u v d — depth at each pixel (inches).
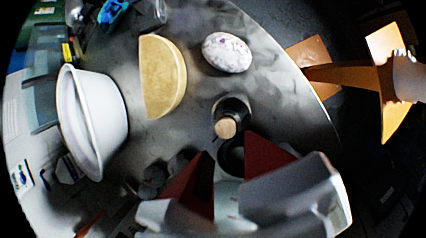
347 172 40.48
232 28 6.35
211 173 3.01
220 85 7.40
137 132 9.70
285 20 31.97
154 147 9.71
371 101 30.15
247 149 2.26
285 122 7.23
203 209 2.23
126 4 6.10
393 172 15.41
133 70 8.24
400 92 4.37
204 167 2.89
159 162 10.07
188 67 7.45
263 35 6.14
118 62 8.33
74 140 8.59
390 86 5.60
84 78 5.63
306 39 31.90
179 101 7.71
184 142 8.94
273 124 7.41
